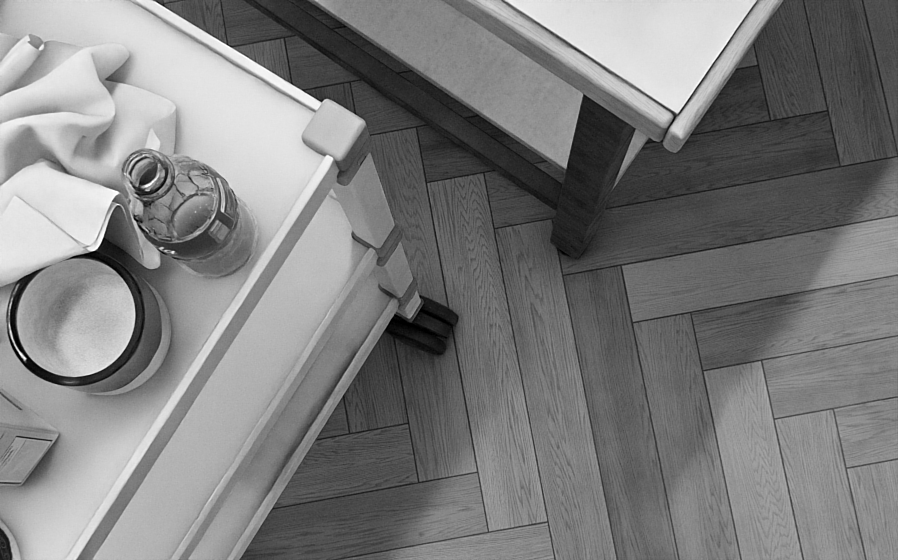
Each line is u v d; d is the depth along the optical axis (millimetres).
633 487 1671
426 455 1684
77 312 831
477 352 1700
